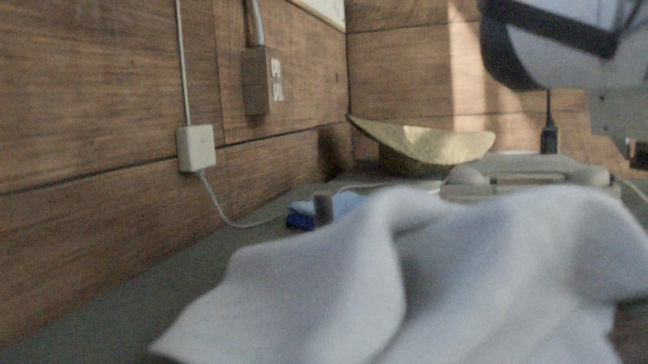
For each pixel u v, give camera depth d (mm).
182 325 229
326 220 395
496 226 205
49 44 324
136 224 428
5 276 285
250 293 250
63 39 337
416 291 247
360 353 169
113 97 397
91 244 368
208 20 561
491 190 496
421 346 171
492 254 193
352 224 209
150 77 450
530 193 215
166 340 215
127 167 433
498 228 203
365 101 1305
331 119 1128
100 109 381
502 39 332
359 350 169
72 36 346
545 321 208
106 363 236
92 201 371
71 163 349
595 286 225
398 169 968
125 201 413
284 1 823
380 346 178
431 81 1229
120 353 247
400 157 952
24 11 300
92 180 372
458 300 185
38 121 316
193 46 528
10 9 289
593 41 279
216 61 583
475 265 202
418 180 925
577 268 231
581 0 284
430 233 234
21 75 300
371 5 1240
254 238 482
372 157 1217
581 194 221
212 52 573
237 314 231
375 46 1261
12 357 242
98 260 376
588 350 178
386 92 1279
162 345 210
